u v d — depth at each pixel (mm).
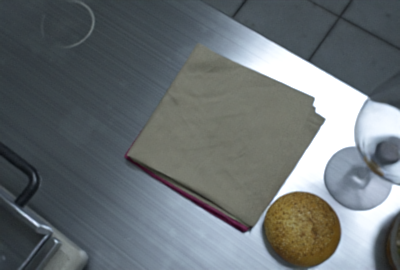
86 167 501
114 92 525
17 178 503
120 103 521
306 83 511
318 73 514
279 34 1514
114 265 467
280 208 442
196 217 476
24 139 516
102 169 499
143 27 548
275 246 442
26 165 421
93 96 526
